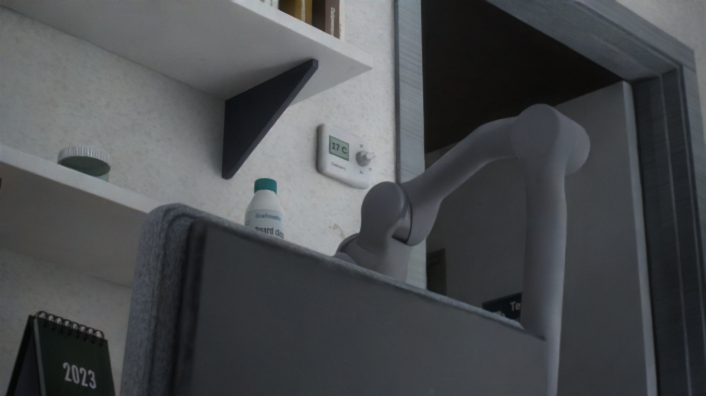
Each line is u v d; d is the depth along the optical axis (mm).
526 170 1588
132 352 976
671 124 3213
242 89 2167
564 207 1572
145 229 1015
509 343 1187
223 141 2169
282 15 1995
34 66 1971
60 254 1846
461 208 3544
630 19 3149
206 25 1996
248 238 1021
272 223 1994
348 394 1047
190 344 962
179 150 2105
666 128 3212
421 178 1707
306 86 2151
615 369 3044
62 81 1996
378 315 1090
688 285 3031
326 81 2135
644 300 3067
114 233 1771
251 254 1018
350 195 2331
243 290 1004
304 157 2285
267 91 2127
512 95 4599
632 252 3120
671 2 3343
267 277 1023
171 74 2130
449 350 1134
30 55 1972
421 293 1173
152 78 2116
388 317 1096
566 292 3216
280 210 2013
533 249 1553
